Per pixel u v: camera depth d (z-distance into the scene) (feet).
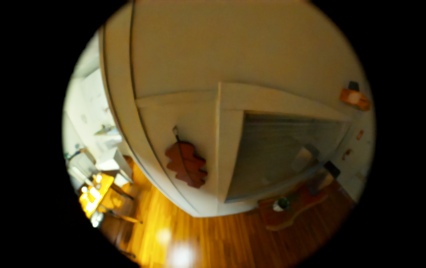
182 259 1.298
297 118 1.116
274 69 0.636
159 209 3.420
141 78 0.535
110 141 5.149
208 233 2.725
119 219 1.251
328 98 0.834
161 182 1.334
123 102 0.589
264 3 0.268
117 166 3.318
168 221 2.938
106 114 4.915
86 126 3.379
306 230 1.775
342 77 0.609
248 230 2.805
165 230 2.430
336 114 1.008
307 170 2.810
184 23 0.370
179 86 0.645
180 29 0.395
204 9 0.317
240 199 2.252
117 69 0.411
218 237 2.549
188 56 0.532
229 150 0.988
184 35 0.431
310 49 0.479
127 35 0.271
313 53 0.499
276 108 0.791
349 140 3.024
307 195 2.258
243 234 2.635
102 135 4.555
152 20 0.283
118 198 2.836
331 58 0.477
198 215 3.400
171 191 1.554
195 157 0.988
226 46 0.522
